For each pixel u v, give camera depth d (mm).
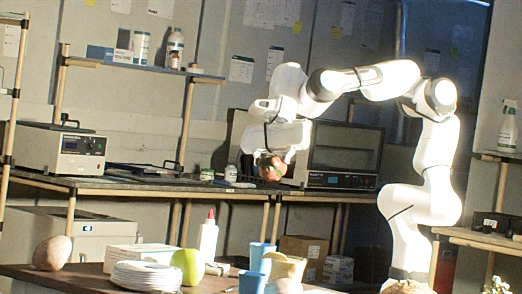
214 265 3982
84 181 6357
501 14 6547
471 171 6601
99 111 7300
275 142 4006
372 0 9215
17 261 6577
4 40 6765
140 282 3415
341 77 4057
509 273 6465
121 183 6523
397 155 9018
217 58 8044
